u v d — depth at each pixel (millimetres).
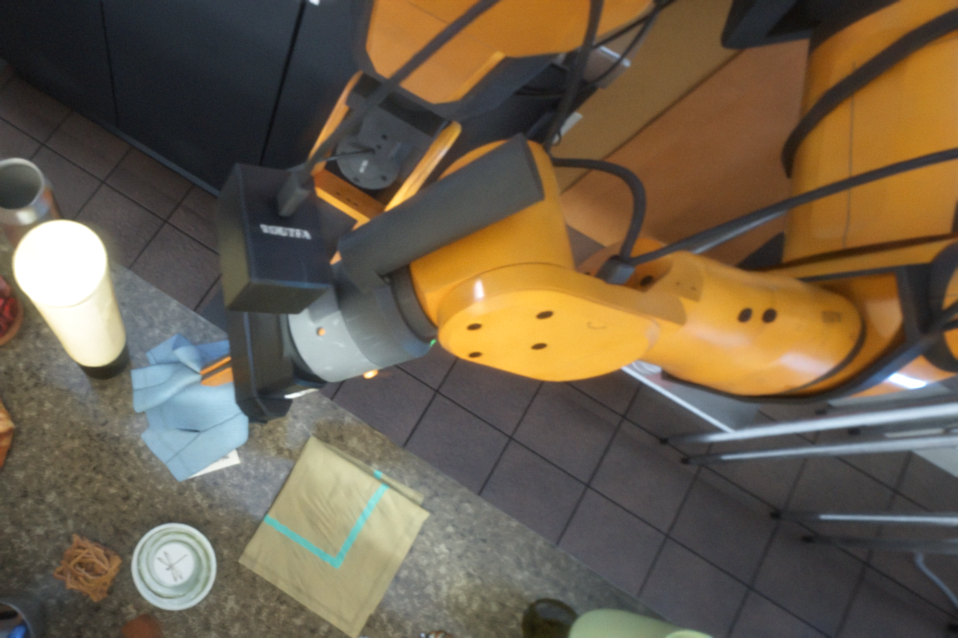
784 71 1098
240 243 212
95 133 1767
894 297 248
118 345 462
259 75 1112
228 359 415
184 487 531
